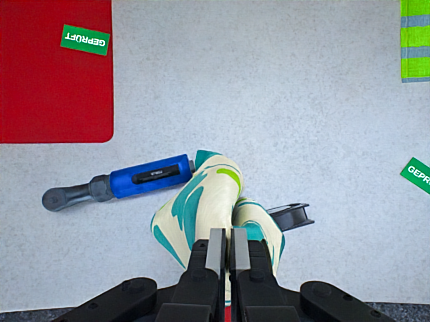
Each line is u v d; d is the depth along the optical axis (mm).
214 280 108
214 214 188
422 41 572
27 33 558
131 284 104
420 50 571
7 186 538
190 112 555
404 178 552
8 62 552
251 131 554
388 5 578
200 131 552
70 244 531
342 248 539
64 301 523
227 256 144
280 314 85
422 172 552
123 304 98
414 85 566
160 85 558
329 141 555
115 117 551
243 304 97
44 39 557
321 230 541
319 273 535
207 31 568
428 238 543
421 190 550
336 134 556
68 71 553
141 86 557
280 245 321
